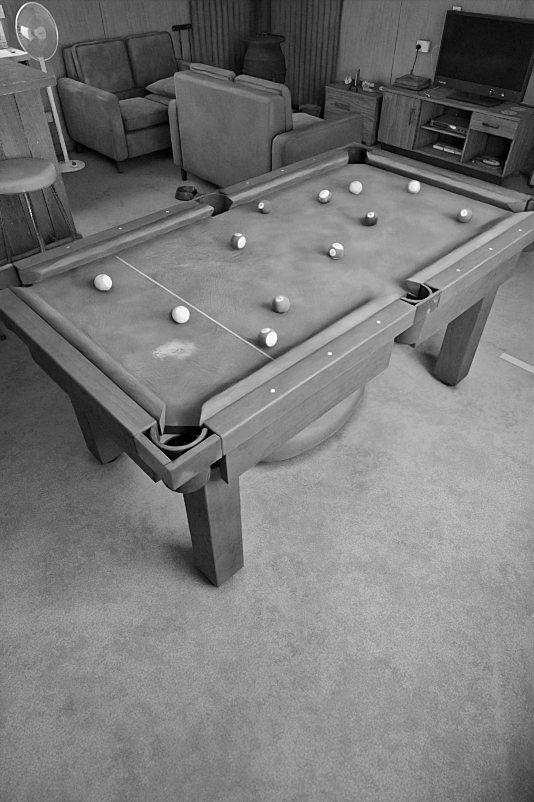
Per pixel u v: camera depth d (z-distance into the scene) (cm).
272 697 150.4
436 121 442.8
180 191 412.0
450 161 443.9
